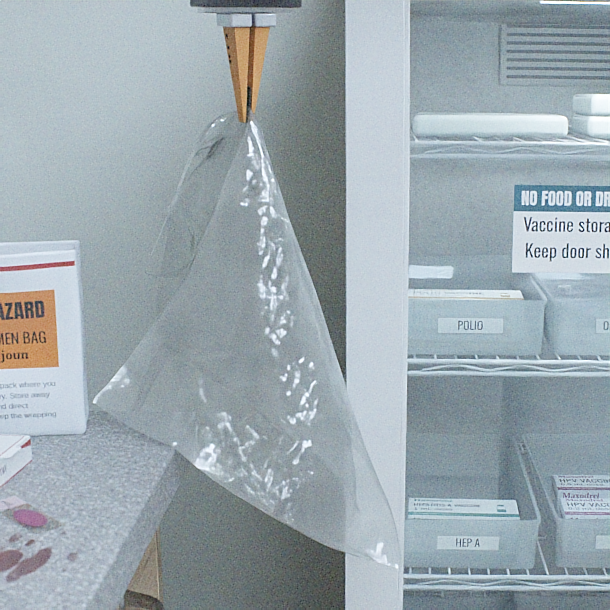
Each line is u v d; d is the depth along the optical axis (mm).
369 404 1069
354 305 1050
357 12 991
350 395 1069
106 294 1742
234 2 915
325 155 1669
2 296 925
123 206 1710
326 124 1659
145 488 836
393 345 1055
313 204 1686
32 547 728
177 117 1674
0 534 748
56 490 832
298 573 1819
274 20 943
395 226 1030
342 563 1809
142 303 1741
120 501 810
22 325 939
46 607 642
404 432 1077
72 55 1665
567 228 1025
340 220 1688
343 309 1718
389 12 989
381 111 1009
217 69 1653
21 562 704
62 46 1663
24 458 879
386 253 1037
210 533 1816
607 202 1017
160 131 1680
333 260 1702
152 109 1674
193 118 1672
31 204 1720
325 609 1830
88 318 1753
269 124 1665
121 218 1714
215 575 1832
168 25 1645
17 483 846
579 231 1025
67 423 960
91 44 1660
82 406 960
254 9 939
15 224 1729
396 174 1020
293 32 1633
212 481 1796
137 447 931
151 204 1706
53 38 1662
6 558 710
